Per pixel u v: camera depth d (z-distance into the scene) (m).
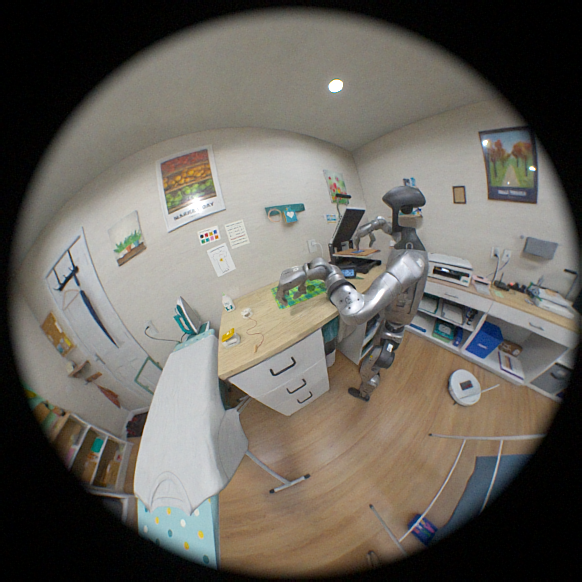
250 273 0.879
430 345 0.761
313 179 0.857
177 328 0.677
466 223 0.358
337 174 0.922
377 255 1.519
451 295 0.506
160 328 0.596
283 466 0.322
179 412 0.176
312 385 0.609
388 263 0.314
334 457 0.339
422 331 0.882
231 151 0.475
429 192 0.540
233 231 0.726
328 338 0.598
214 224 0.646
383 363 0.381
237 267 0.818
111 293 0.300
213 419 0.188
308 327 0.418
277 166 0.681
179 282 0.627
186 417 0.168
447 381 0.397
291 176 0.764
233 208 0.670
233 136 0.412
